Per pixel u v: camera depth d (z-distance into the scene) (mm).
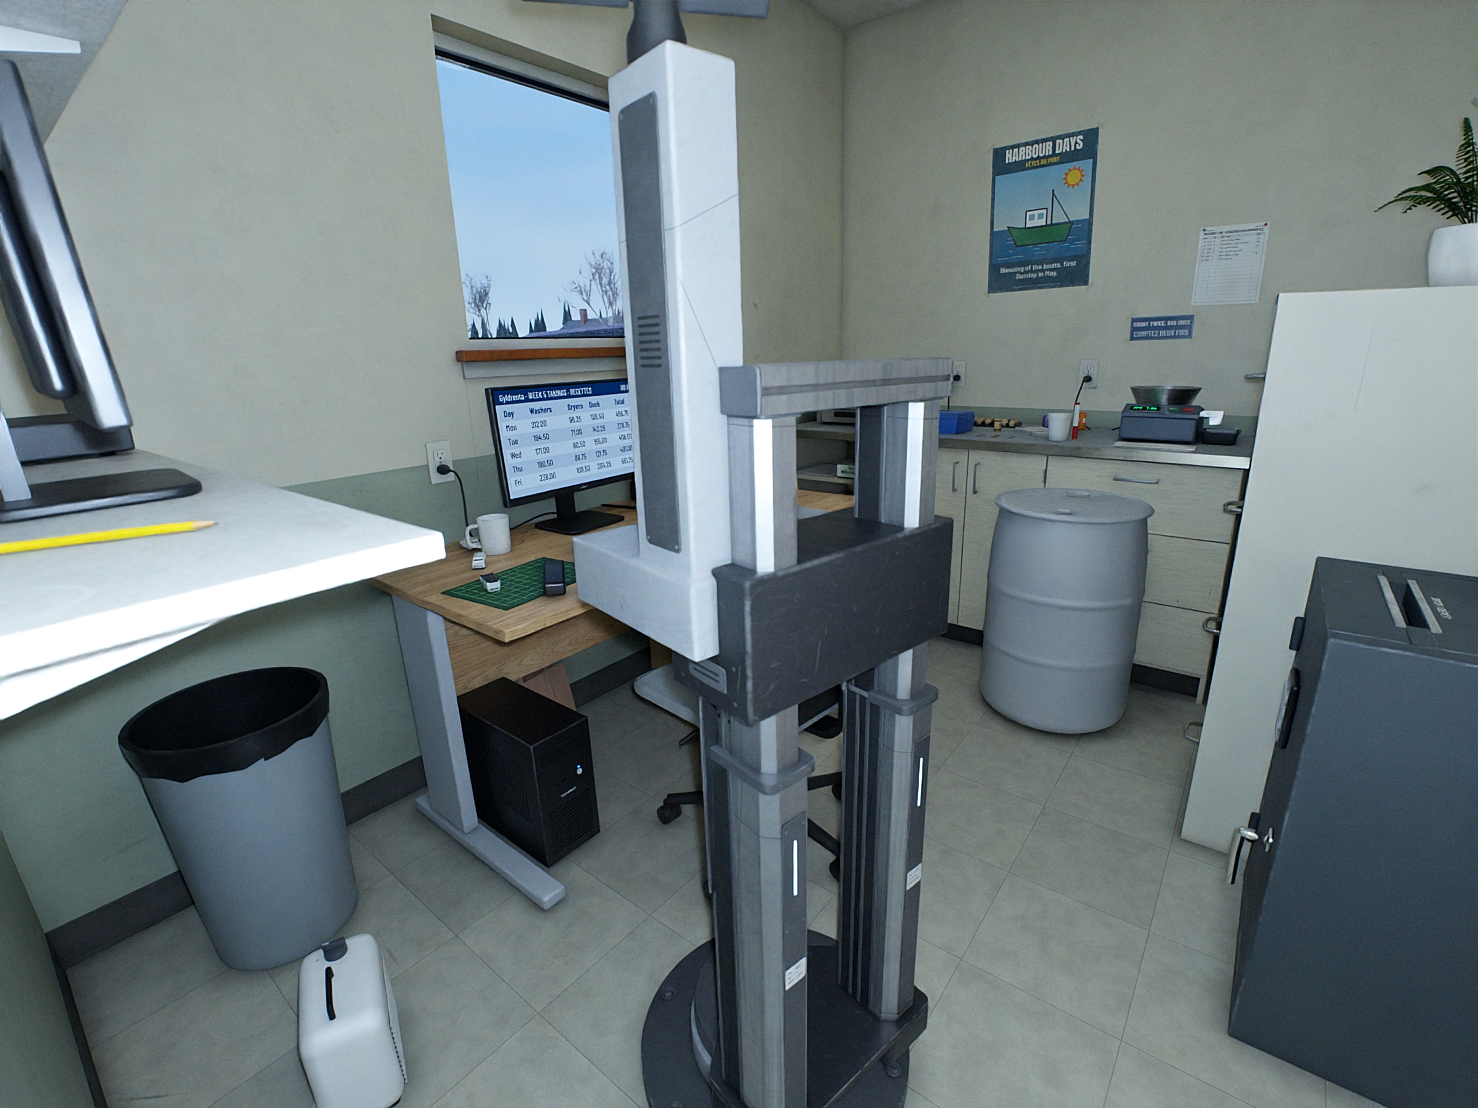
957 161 2935
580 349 2162
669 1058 1153
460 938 1464
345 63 1554
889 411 855
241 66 1400
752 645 709
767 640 723
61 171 1213
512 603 1406
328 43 1519
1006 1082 1137
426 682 1653
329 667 1742
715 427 698
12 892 1083
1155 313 2616
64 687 392
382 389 1743
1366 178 2150
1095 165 2619
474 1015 1286
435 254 1796
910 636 901
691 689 811
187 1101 1124
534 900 1545
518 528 2032
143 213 1317
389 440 1777
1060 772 1981
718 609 733
